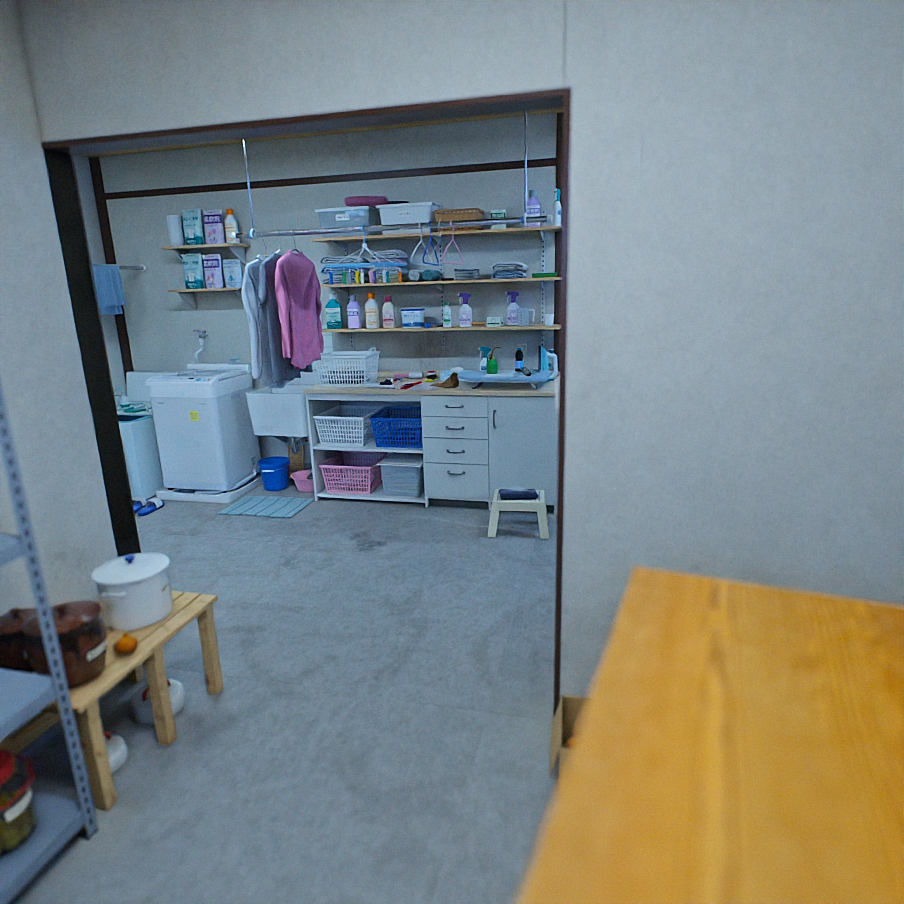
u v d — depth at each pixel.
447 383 4.275
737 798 0.692
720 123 1.628
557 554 2.047
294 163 4.589
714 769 0.733
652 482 1.916
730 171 1.651
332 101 1.851
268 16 1.832
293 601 3.178
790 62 1.559
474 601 3.120
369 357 4.431
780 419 1.780
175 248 4.740
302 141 4.533
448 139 4.288
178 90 1.956
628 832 0.654
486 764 2.065
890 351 1.670
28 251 2.081
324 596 3.219
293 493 4.844
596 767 0.742
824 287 1.668
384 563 3.578
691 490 1.894
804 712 0.823
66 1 1.969
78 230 2.274
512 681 2.488
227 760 2.119
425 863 1.720
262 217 4.757
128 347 5.345
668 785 0.712
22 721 1.603
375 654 2.700
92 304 2.348
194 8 1.878
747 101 1.602
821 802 0.683
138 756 2.150
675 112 1.647
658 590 1.155
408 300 4.650
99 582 2.137
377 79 1.805
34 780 2.060
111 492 2.471
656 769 0.736
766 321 1.724
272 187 4.676
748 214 1.667
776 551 1.880
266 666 2.639
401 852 1.755
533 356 4.533
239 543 3.924
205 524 4.261
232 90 1.915
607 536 1.996
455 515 4.279
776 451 1.806
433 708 2.345
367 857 1.743
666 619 1.057
